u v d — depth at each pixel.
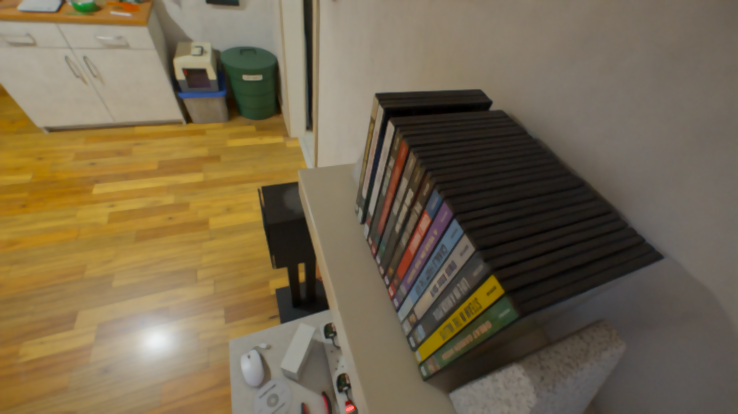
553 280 0.171
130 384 1.273
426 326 0.265
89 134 2.211
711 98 0.192
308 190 0.439
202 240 1.784
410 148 0.239
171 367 1.337
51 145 2.081
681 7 0.198
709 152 0.197
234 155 2.319
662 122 0.217
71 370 1.271
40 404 1.184
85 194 1.862
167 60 2.235
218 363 1.378
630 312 0.259
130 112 2.224
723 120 0.189
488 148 0.255
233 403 0.900
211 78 2.274
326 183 0.454
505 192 0.218
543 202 0.219
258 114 2.625
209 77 2.264
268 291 1.643
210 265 1.688
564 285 0.171
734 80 0.182
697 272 0.213
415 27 0.498
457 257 0.200
